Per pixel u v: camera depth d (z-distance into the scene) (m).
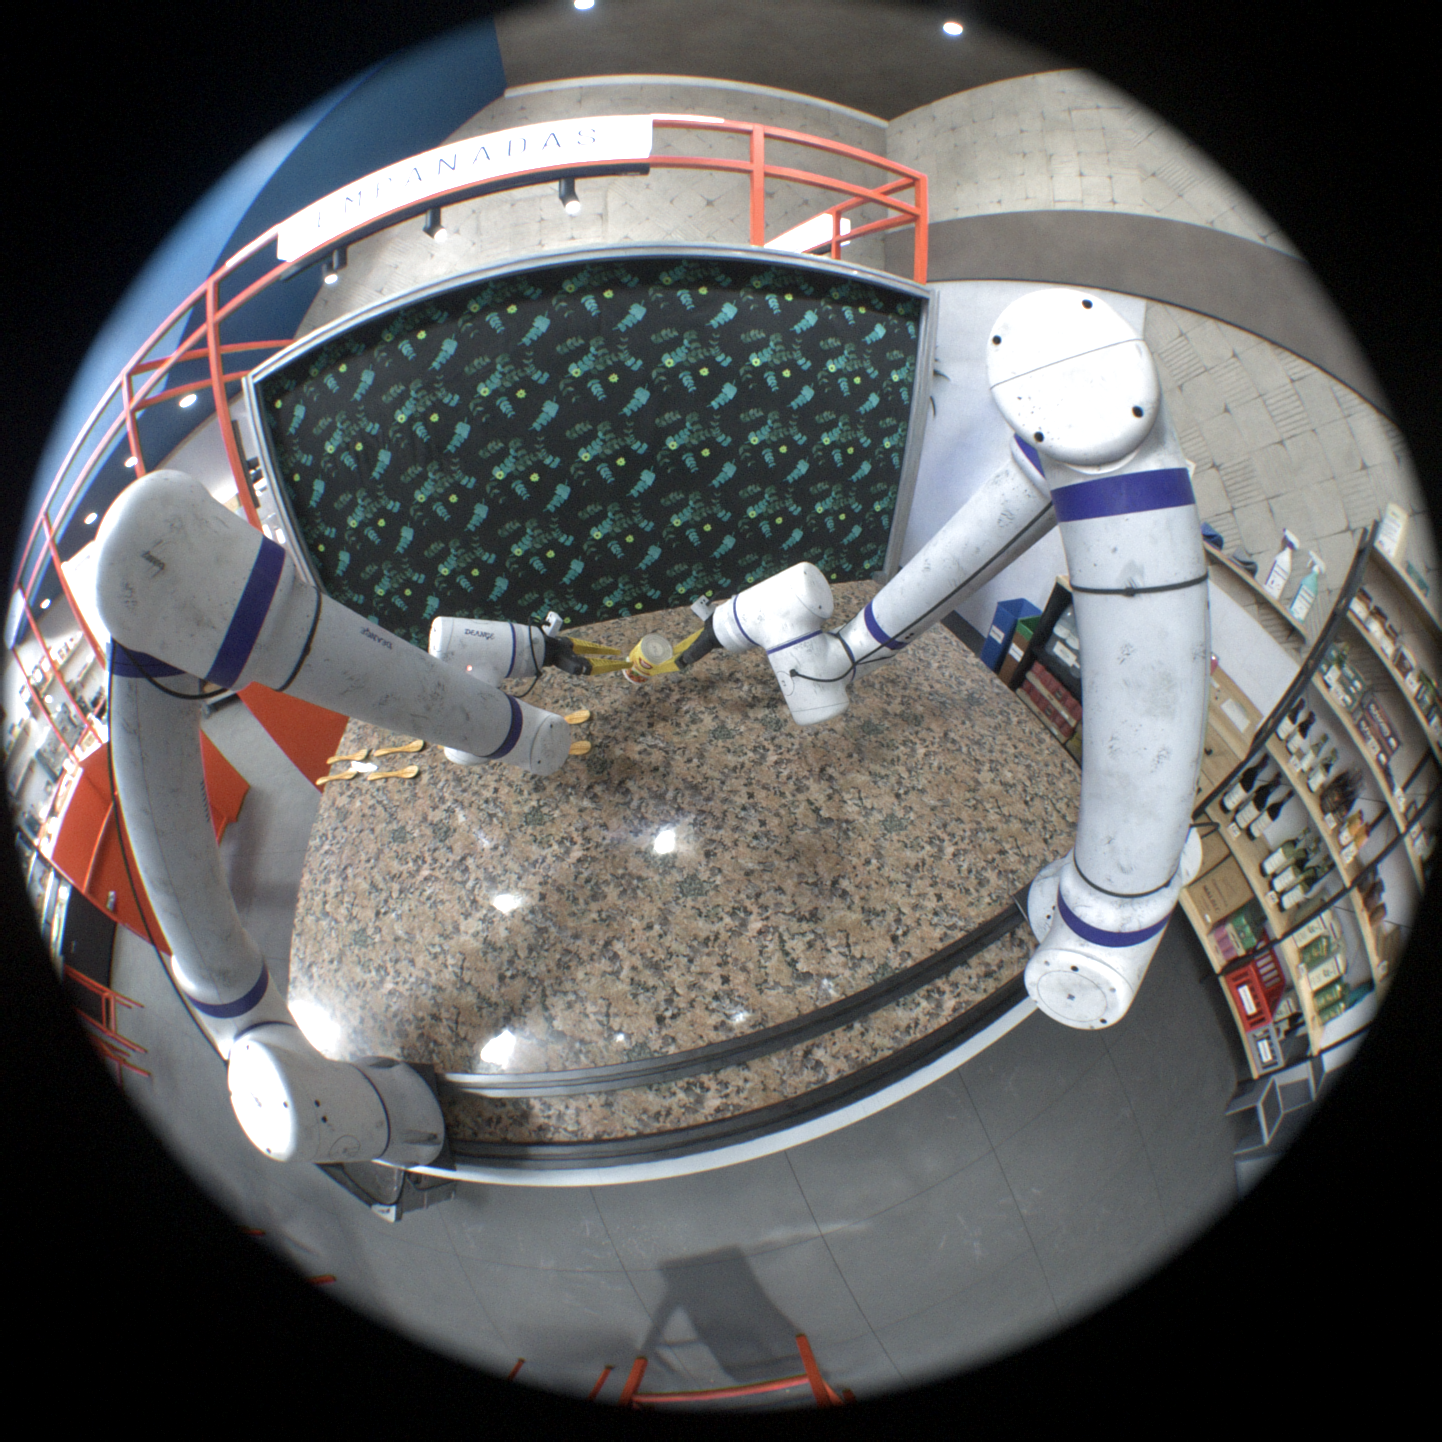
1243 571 0.687
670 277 0.639
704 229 1.595
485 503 0.887
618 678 1.054
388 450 0.687
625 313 0.680
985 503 0.402
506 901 0.622
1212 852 0.847
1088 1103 0.564
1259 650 0.723
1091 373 0.140
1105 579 0.211
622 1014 0.499
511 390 0.724
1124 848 0.241
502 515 0.926
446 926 0.569
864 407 0.997
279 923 0.971
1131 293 0.608
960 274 1.437
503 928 0.584
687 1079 0.427
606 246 0.522
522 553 1.015
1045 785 0.783
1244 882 0.641
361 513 0.751
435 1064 0.378
